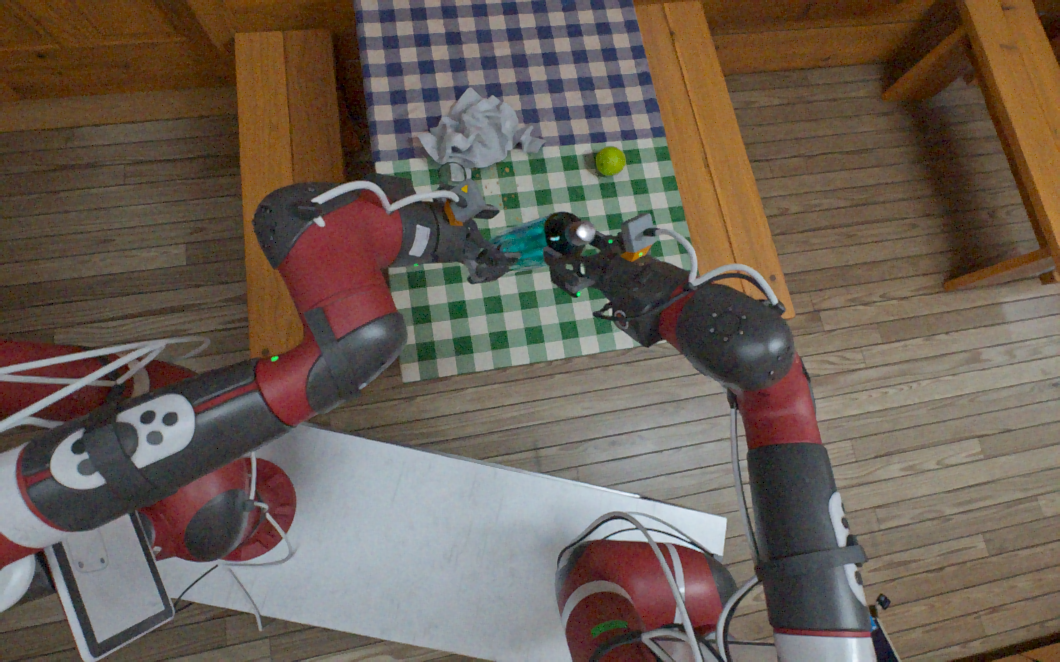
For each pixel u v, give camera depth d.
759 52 2.143
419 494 1.151
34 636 1.541
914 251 2.159
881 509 1.904
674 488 1.839
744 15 1.923
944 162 2.274
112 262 1.800
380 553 1.117
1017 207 2.264
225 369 0.449
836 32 2.104
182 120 1.939
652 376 1.920
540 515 1.169
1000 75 1.829
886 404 1.996
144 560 0.701
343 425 1.765
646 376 1.917
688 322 0.544
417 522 1.138
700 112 1.660
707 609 0.805
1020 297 2.166
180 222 1.855
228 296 1.817
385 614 1.092
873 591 1.836
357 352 0.455
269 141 1.482
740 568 1.804
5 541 0.406
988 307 2.139
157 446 0.418
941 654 1.814
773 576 0.532
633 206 1.237
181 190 1.881
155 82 1.903
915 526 1.904
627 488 1.822
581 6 1.346
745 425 0.634
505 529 1.154
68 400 0.615
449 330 1.125
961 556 1.898
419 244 0.578
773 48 2.134
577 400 1.870
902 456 1.957
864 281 2.103
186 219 1.860
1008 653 1.840
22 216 1.800
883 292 2.101
